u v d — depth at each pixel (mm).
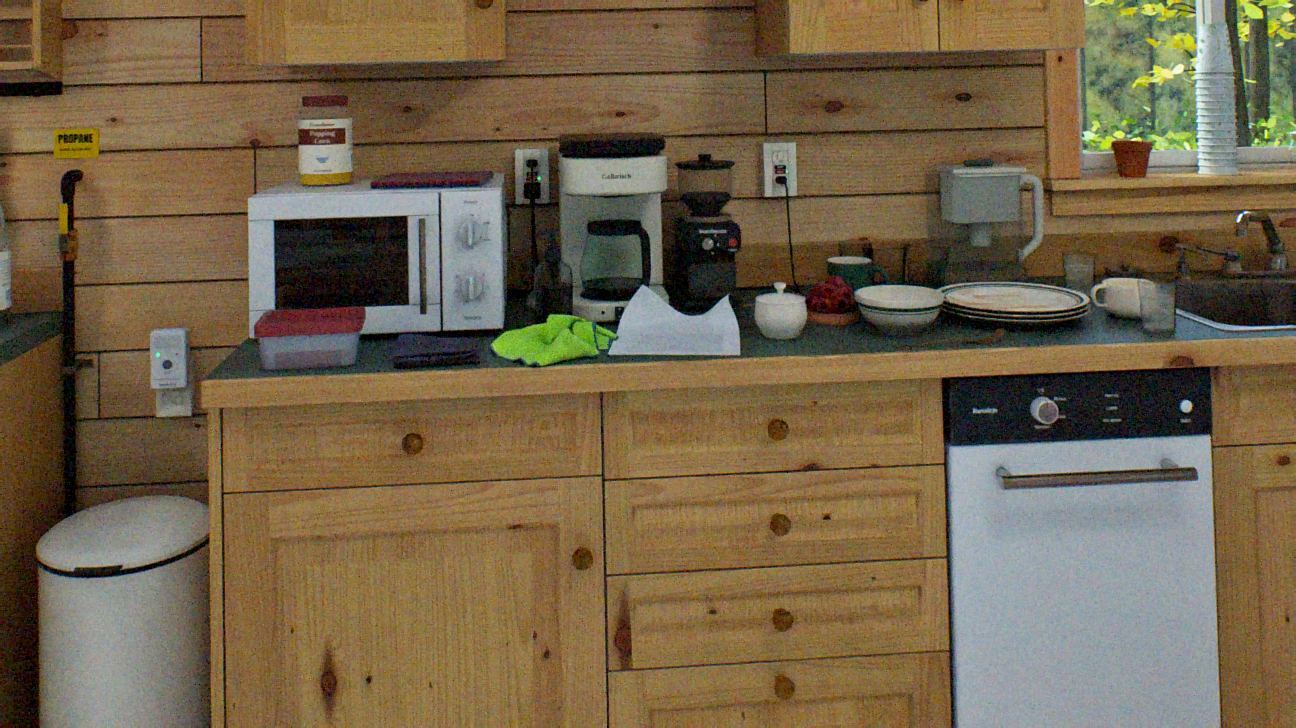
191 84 2375
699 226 2201
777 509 1860
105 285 2352
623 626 1832
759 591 1850
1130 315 2035
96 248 2349
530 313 2206
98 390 2343
